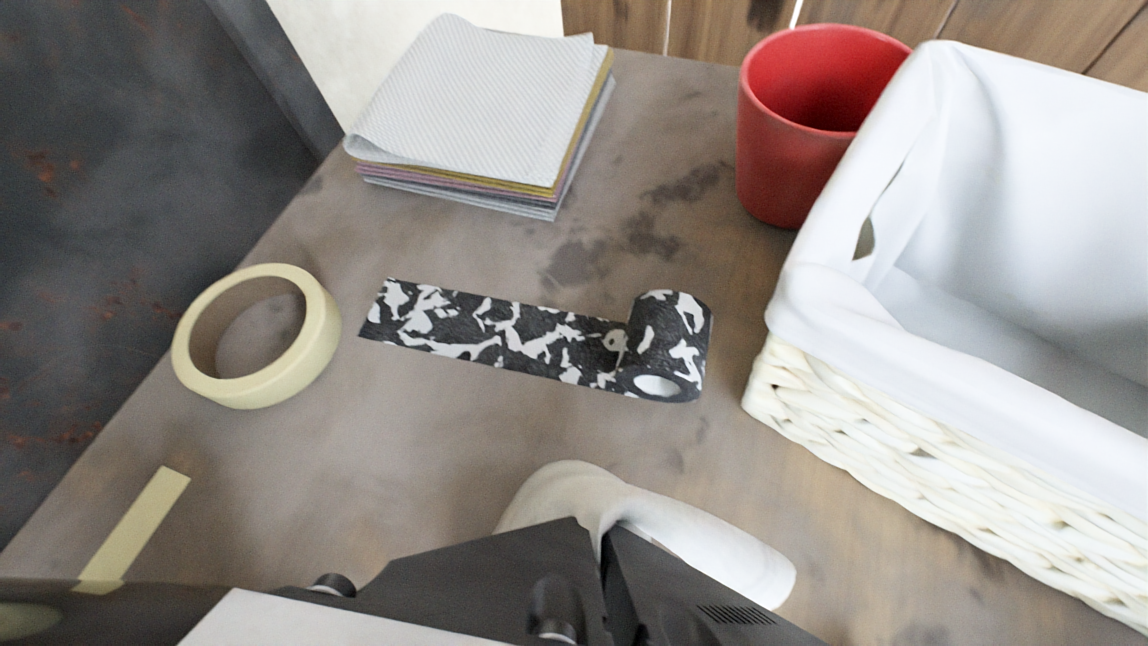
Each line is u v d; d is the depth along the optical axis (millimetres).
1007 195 227
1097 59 582
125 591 199
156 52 444
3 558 287
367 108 377
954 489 224
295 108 572
